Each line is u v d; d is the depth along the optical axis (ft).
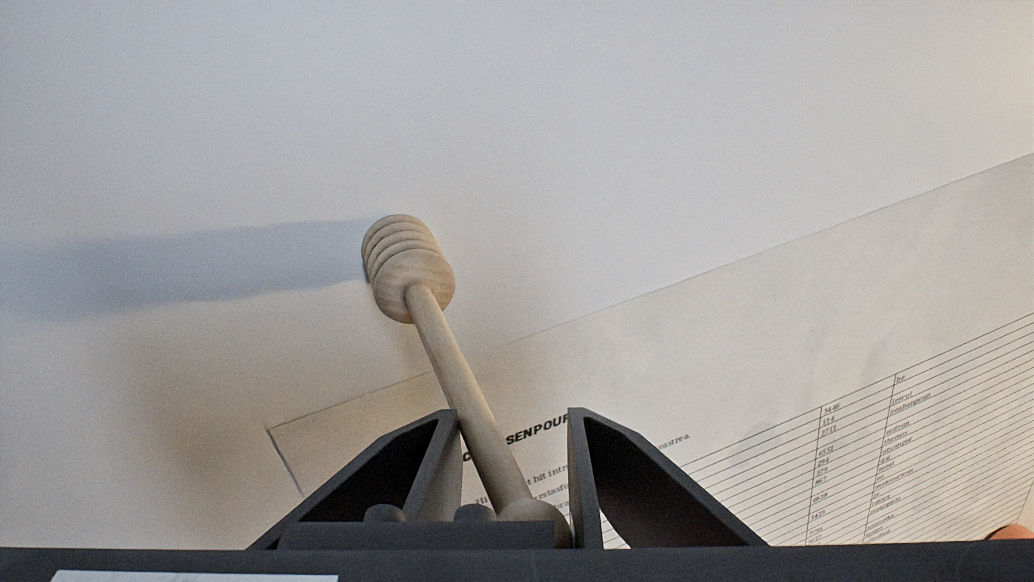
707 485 0.932
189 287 0.552
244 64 0.486
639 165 0.643
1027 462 1.265
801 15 0.623
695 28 0.593
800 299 0.811
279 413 0.641
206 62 0.477
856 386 0.940
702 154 0.661
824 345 0.870
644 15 0.571
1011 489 1.299
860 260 0.815
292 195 0.544
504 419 0.741
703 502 0.301
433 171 0.576
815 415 0.940
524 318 0.685
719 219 0.709
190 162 0.506
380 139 0.547
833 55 0.657
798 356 0.863
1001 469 1.238
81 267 0.515
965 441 1.133
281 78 0.499
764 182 0.705
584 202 0.642
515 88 0.564
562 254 0.662
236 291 0.568
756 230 0.734
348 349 0.632
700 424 0.862
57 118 0.461
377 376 0.658
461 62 0.539
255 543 0.289
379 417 0.682
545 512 0.311
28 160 0.467
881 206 0.783
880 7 0.648
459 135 0.568
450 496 0.350
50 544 0.624
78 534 0.630
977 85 0.742
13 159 0.464
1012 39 0.727
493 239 0.628
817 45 0.645
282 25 0.482
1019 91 0.770
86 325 0.538
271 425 0.644
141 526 0.650
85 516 0.623
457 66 0.539
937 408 1.047
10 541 0.608
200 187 0.517
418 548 0.176
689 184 0.673
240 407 0.623
